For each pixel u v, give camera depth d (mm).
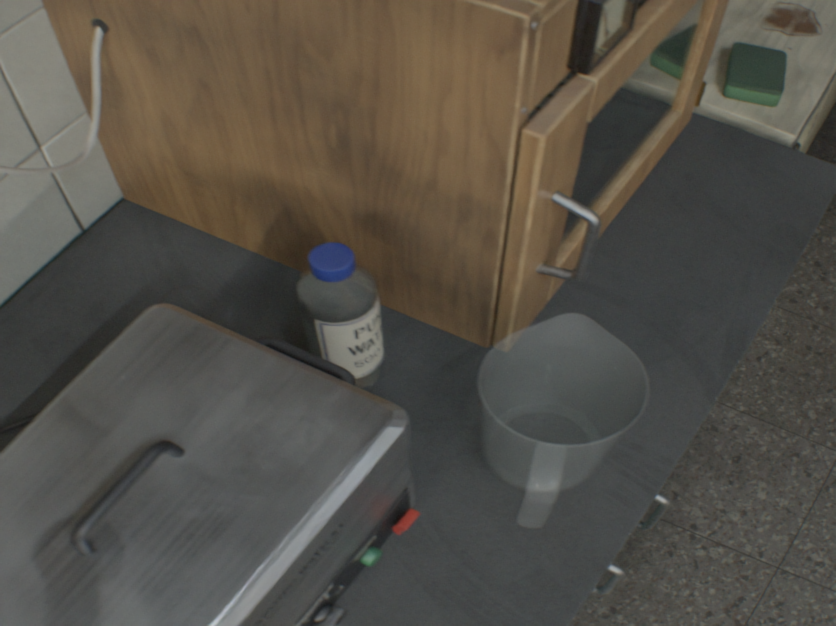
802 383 1829
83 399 609
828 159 2189
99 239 967
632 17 633
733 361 882
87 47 763
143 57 737
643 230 973
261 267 945
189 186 898
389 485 665
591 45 590
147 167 906
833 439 1756
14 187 842
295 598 616
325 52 626
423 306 878
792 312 1928
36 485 572
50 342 893
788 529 1651
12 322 907
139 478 577
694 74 936
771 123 1071
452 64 578
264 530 558
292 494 572
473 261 769
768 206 995
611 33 636
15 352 886
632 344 893
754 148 1046
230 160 816
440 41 564
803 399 1808
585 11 567
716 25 899
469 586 758
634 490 807
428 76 598
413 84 613
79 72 807
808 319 1918
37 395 859
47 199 893
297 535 562
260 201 855
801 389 1821
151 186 939
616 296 925
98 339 895
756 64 1088
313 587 643
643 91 1043
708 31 880
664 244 963
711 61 1135
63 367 877
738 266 947
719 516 1669
